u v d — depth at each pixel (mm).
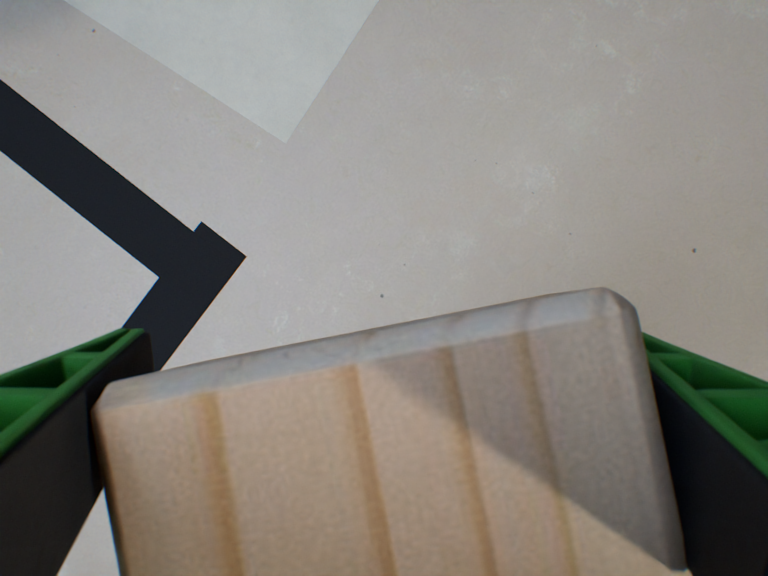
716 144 295
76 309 306
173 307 304
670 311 297
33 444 71
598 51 296
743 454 66
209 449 80
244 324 303
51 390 81
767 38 294
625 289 298
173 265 304
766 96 294
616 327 76
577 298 79
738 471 65
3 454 67
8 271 306
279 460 79
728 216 296
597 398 76
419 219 300
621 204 297
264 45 301
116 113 304
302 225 302
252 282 303
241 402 80
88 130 304
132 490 80
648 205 297
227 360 83
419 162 300
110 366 92
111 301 305
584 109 297
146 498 80
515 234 299
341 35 300
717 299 297
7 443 68
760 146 295
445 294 300
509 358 77
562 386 77
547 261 299
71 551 308
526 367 77
